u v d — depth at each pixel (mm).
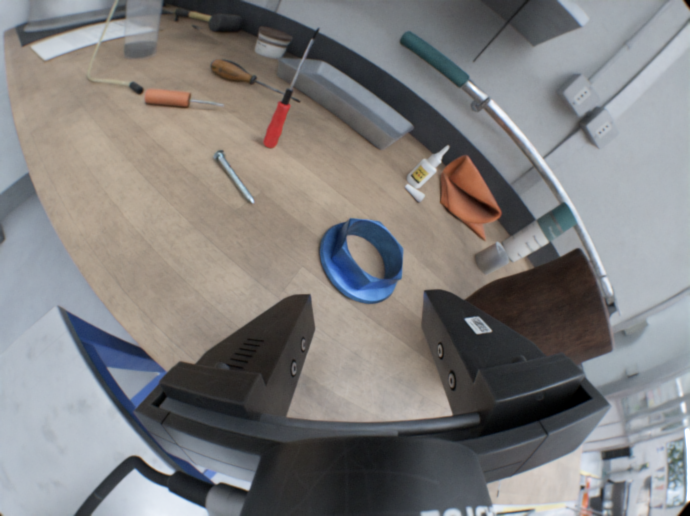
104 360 173
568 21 122
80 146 137
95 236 124
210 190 199
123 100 188
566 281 133
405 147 491
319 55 505
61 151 122
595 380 943
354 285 217
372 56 481
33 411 54
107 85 182
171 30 337
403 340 223
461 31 348
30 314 424
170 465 103
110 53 208
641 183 290
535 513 966
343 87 503
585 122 302
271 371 71
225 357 78
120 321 114
